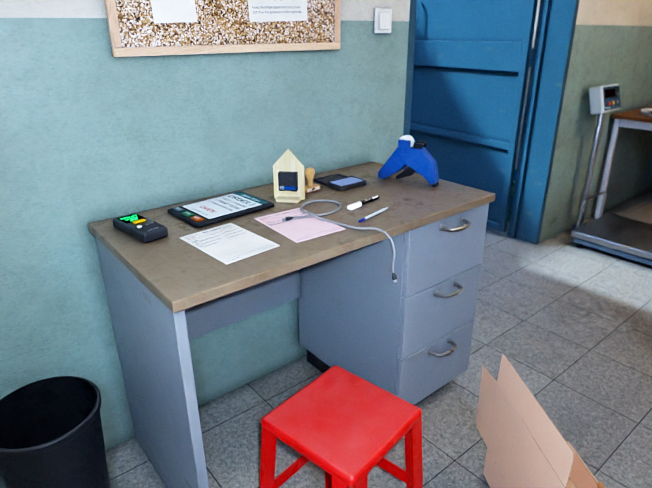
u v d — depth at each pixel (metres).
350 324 1.658
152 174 1.397
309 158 1.737
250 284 1.031
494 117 3.072
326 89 1.695
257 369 1.878
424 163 1.589
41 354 1.348
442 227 1.418
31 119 1.170
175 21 1.300
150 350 1.176
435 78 3.393
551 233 3.155
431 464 1.508
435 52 3.301
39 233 1.255
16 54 1.114
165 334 1.046
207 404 1.760
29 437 1.332
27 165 1.194
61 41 1.162
